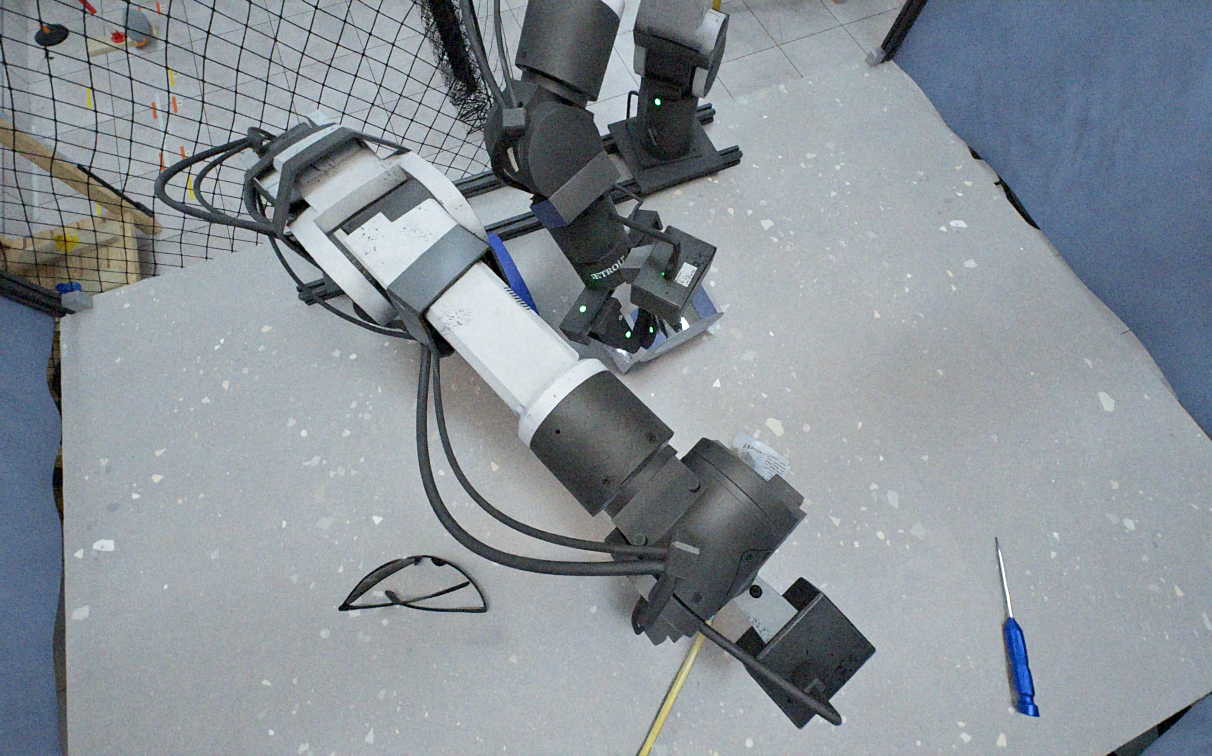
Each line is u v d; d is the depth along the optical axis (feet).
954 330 1.858
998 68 1.937
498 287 0.765
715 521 0.591
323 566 1.537
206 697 1.410
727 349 1.818
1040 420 1.737
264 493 1.613
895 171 2.126
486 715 1.404
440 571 1.536
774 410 1.737
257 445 1.668
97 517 1.579
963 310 1.889
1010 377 1.793
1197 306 1.657
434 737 1.384
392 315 0.913
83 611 1.484
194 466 1.641
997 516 1.618
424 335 0.796
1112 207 1.767
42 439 1.611
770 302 1.890
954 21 2.048
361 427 1.695
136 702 1.404
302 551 1.552
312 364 1.775
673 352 1.810
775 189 2.083
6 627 1.355
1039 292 1.922
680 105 1.750
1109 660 1.474
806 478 1.654
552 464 0.672
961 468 1.673
